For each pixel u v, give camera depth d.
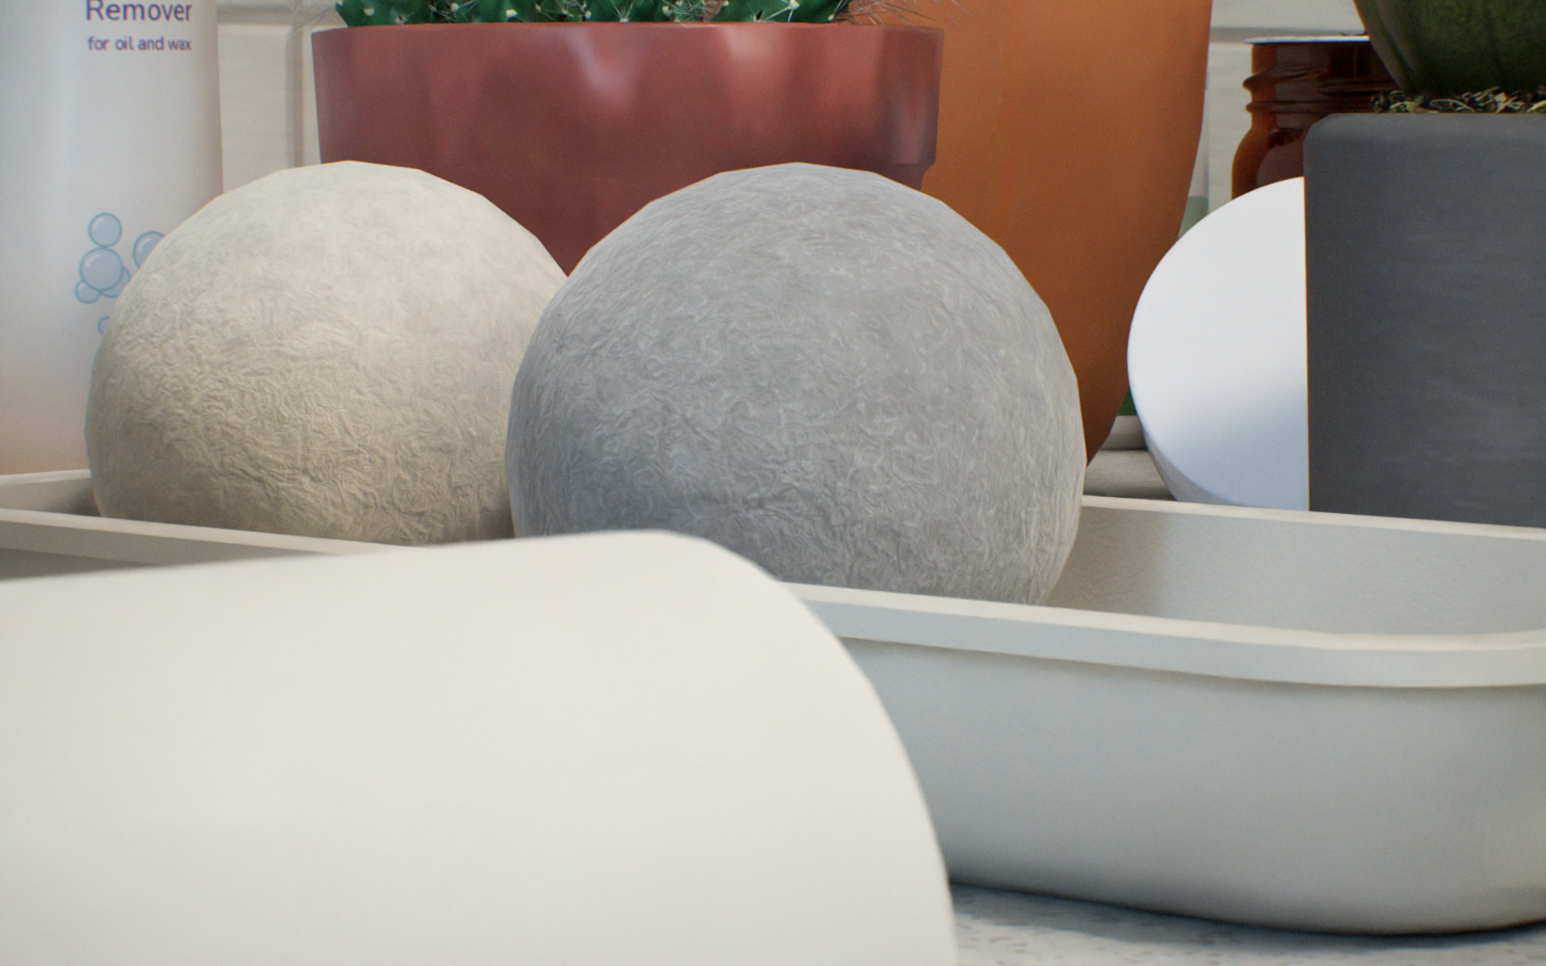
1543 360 0.628
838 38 0.678
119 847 0.214
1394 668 0.389
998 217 0.863
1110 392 0.898
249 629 0.232
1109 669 0.412
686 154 0.669
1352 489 0.653
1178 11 0.879
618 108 0.667
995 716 0.423
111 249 0.751
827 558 0.473
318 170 0.545
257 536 0.492
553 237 0.674
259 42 0.942
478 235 0.539
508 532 0.533
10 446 0.754
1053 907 0.425
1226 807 0.406
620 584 0.250
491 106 0.670
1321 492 0.664
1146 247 0.887
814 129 0.677
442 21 0.722
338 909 0.220
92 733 0.218
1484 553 0.497
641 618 0.247
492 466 0.529
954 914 0.421
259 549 0.488
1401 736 0.395
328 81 0.697
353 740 0.227
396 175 0.545
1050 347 0.493
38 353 0.751
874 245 0.482
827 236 0.482
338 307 0.525
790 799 0.242
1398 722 0.394
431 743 0.230
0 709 0.217
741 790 0.240
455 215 0.540
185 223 0.548
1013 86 0.857
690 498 0.474
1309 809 0.400
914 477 0.474
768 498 0.472
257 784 0.222
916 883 0.246
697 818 0.237
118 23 0.750
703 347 0.475
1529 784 0.399
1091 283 0.877
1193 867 0.410
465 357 0.527
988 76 0.855
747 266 0.479
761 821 0.240
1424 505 0.640
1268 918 0.408
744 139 0.671
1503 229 0.629
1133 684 0.410
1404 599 0.504
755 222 0.484
